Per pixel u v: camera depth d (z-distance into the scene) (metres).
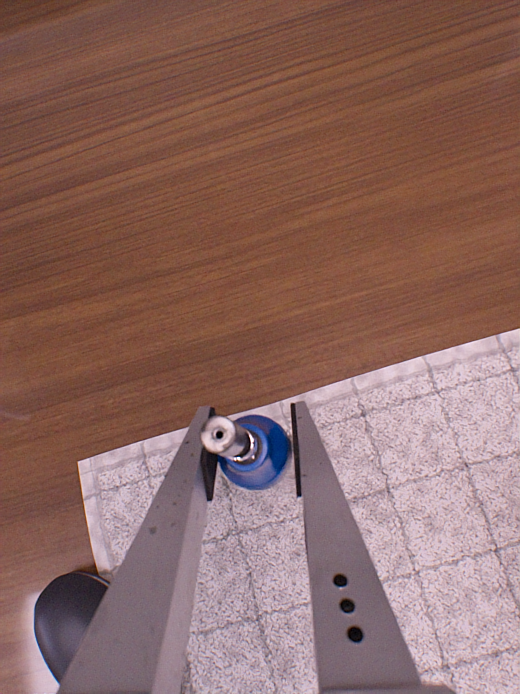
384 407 0.331
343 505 0.140
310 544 0.129
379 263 0.368
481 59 0.411
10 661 0.320
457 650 0.284
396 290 0.359
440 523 0.305
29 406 0.372
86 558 0.332
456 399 0.326
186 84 0.448
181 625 0.126
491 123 0.391
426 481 0.313
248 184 0.406
